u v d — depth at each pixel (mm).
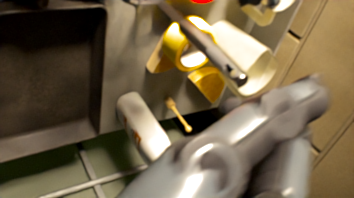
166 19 596
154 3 473
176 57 566
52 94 565
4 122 547
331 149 700
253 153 97
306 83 115
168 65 646
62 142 605
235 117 102
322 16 668
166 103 752
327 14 657
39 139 595
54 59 519
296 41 737
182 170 86
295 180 100
